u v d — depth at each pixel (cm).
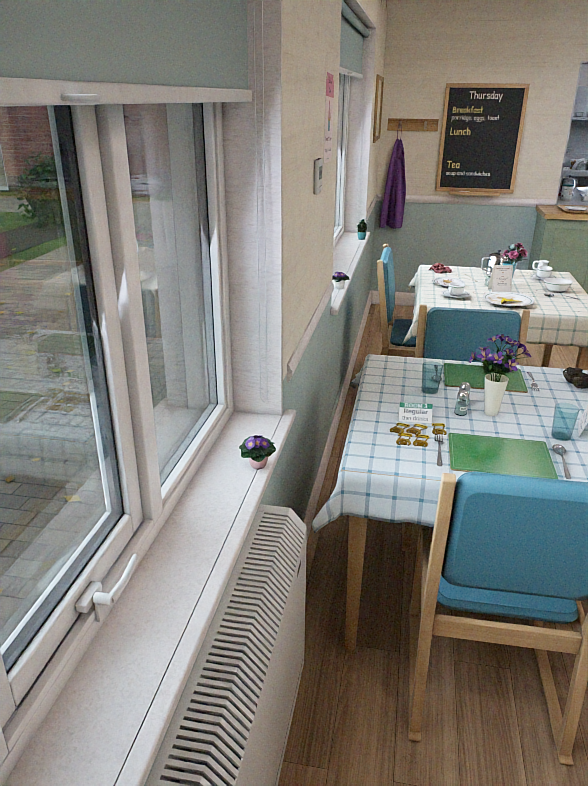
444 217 528.7
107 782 87.8
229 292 175.8
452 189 516.1
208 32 120.0
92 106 98.8
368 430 197.8
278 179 160.4
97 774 88.8
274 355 181.4
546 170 499.5
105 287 108.3
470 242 533.4
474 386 227.0
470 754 179.0
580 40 459.3
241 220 166.6
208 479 157.5
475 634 171.4
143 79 94.3
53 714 97.4
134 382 120.6
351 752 179.3
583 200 526.0
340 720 188.5
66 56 73.8
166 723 97.0
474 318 260.1
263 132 155.1
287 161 165.5
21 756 91.2
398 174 513.6
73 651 104.1
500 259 367.1
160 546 133.9
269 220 165.2
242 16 140.5
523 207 514.1
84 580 110.2
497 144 496.9
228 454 168.6
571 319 304.2
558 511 144.0
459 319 261.0
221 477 158.4
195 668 120.2
